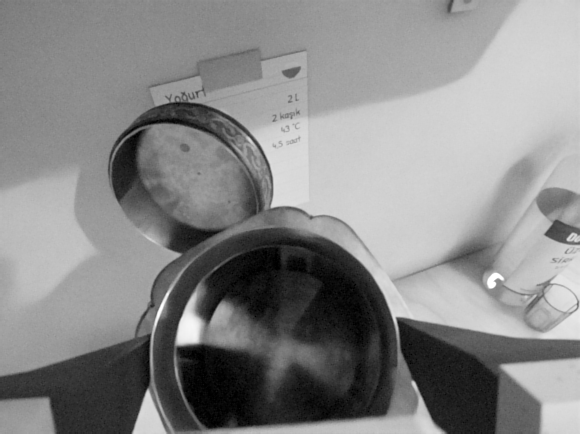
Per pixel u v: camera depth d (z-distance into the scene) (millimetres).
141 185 210
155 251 337
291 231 124
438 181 421
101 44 204
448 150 387
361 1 240
